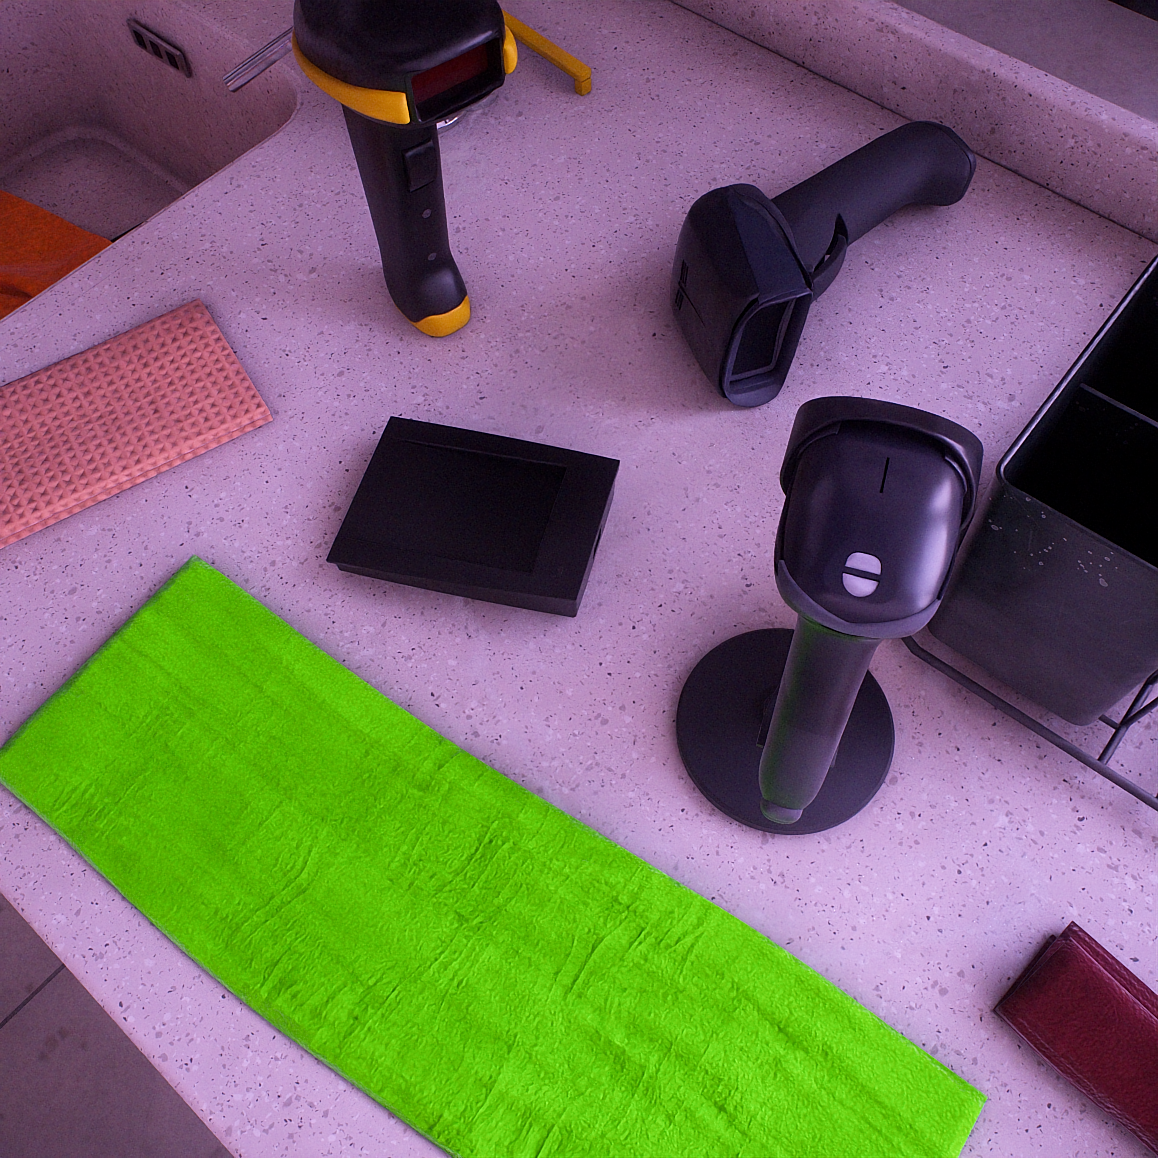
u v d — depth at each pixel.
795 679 0.292
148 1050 0.391
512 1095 0.377
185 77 0.740
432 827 0.422
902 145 0.555
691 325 0.516
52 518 0.497
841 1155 0.365
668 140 0.619
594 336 0.549
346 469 0.512
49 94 0.857
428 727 0.440
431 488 0.486
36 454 0.510
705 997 0.390
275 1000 0.394
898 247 0.576
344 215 0.594
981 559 0.389
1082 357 0.379
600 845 0.416
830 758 0.307
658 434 0.519
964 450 0.278
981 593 0.404
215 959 0.402
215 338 0.540
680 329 0.551
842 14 0.605
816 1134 0.369
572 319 0.555
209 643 0.461
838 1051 0.379
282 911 0.408
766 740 0.318
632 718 0.449
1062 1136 0.372
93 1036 1.236
